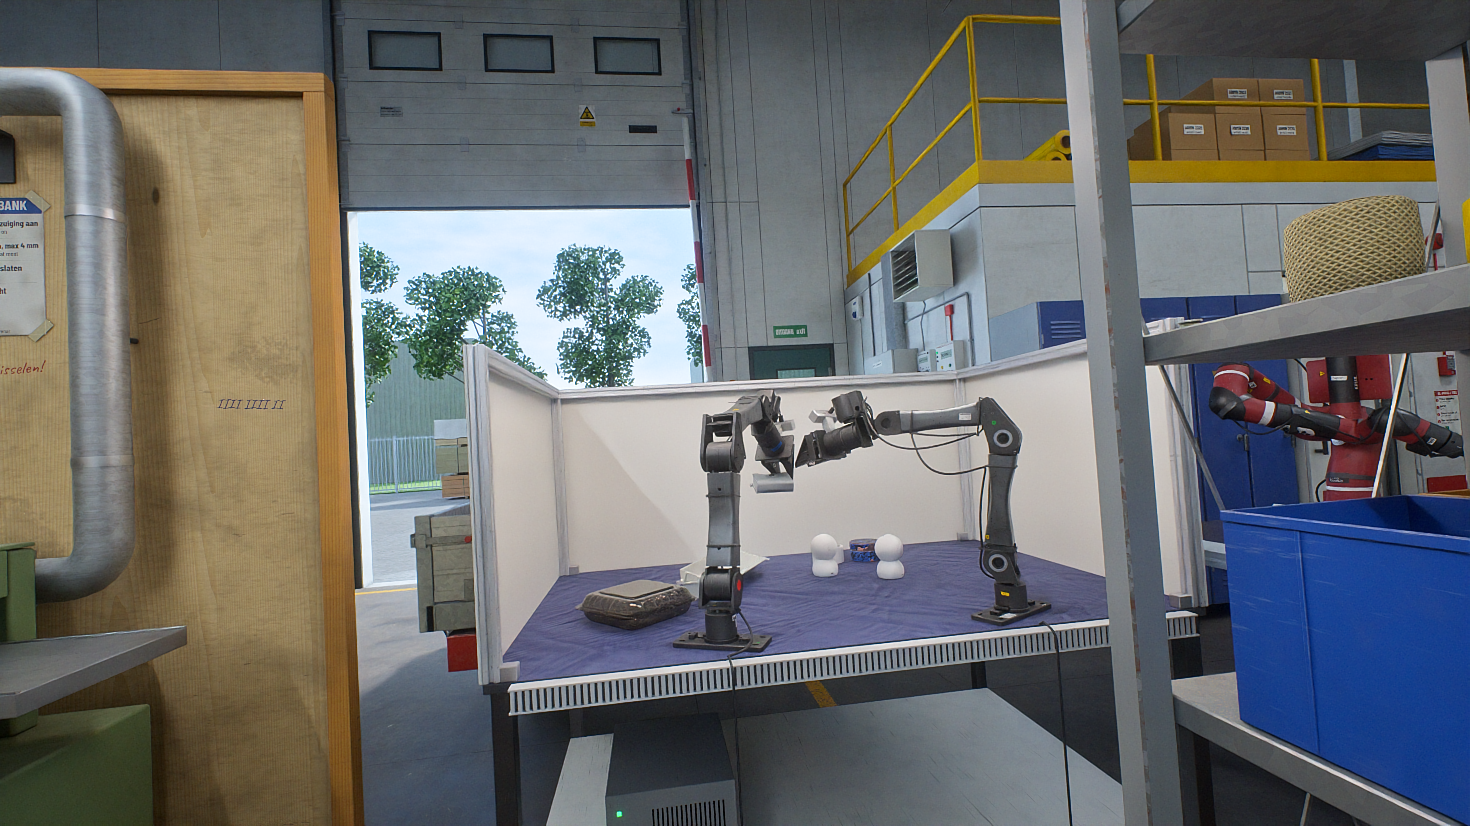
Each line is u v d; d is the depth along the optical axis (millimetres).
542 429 1869
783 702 2718
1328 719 508
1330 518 606
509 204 6029
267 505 1380
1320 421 2173
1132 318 662
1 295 1324
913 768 1700
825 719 2025
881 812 1513
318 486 1395
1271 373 3495
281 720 1366
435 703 2944
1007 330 3618
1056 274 3890
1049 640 1227
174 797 1332
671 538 2118
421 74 5967
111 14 5682
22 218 1335
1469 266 401
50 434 1329
